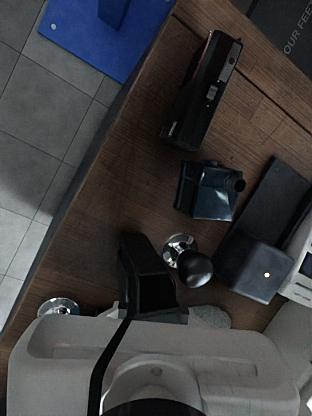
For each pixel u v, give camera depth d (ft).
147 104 1.041
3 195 3.733
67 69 3.501
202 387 0.488
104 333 0.622
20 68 3.356
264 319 1.585
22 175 3.726
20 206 3.838
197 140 0.882
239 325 1.541
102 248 1.166
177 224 1.235
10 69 3.331
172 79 1.039
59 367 0.465
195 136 0.877
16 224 3.896
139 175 1.116
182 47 1.015
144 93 1.026
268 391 0.493
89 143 3.847
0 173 3.642
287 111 1.225
